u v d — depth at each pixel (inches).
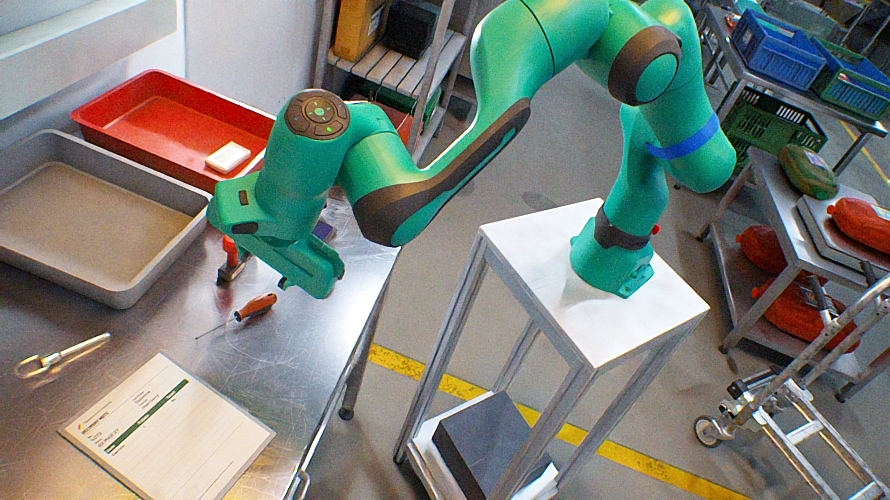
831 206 96.98
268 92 78.99
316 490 65.66
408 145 94.95
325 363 35.33
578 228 52.94
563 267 47.89
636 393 56.88
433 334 88.50
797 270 93.90
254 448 29.93
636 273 47.51
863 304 67.37
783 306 105.38
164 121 47.33
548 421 46.09
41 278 33.43
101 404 29.10
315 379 34.29
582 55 30.10
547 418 45.83
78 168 40.21
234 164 45.37
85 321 32.32
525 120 27.51
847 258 92.82
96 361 30.83
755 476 87.68
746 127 151.28
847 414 105.49
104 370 30.61
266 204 26.17
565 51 27.30
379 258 43.66
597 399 89.20
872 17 499.55
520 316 97.48
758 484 86.71
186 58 56.44
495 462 64.26
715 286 123.18
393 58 98.22
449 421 66.31
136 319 33.43
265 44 72.75
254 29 68.37
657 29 28.31
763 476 88.18
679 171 39.08
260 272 38.99
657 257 53.54
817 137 142.17
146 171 39.24
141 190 40.08
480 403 69.53
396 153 26.36
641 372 55.92
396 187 25.34
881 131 130.65
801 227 99.91
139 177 39.59
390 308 89.64
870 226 92.88
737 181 124.82
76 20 39.31
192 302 35.51
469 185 121.95
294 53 83.19
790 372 75.55
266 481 29.07
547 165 139.02
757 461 90.07
